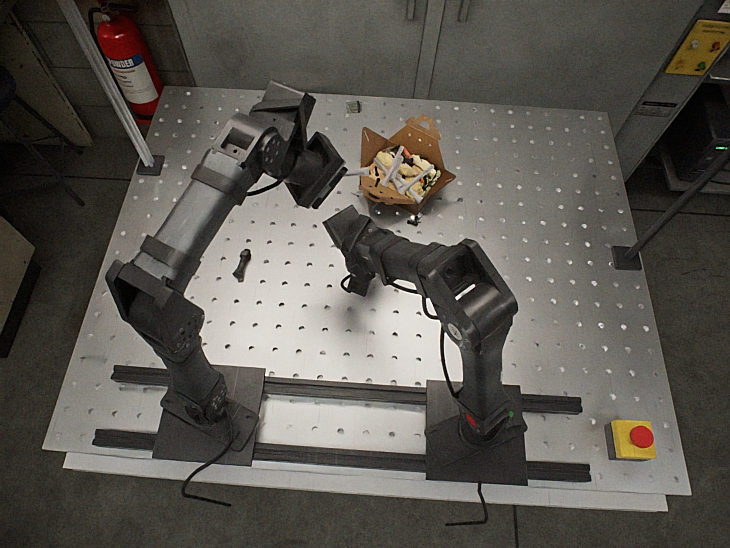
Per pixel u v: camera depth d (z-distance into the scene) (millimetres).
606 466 954
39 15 1726
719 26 1248
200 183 608
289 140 672
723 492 1615
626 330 1086
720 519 1576
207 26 1335
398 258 739
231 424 910
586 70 1383
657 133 1606
